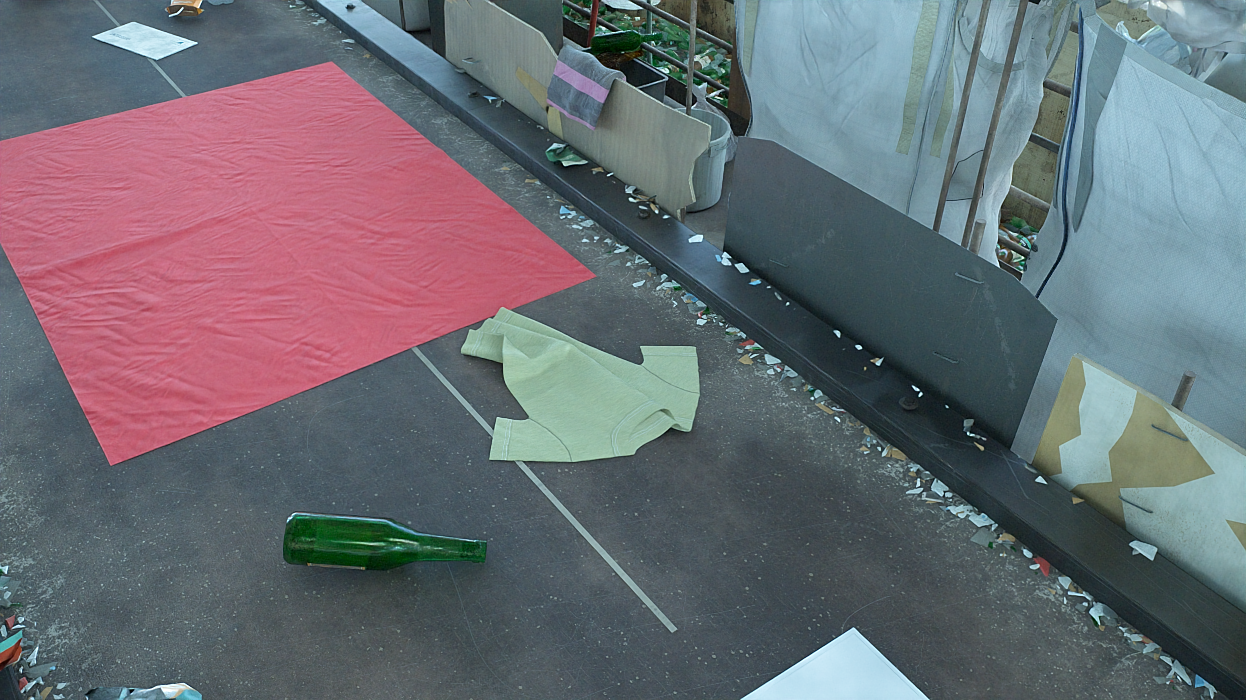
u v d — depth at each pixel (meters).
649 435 1.463
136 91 2.294
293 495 1.365
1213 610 1.201
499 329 1.632
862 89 2.570
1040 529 1.294
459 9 2.266
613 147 1.957
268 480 1.386
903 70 2.453
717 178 3.534
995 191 2.735
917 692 1.150
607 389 1.522
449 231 1.868
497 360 1.581
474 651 1.183
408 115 2.225
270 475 1.393
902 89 2.480
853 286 1.596
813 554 1.302
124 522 1.324
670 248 1.774
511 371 1.542
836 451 1.447
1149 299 2.119
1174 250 2.066
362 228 1.872
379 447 1.438
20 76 2.344
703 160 3.445
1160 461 1.255
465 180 2.012
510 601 1.238
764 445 1.454
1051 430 1.369
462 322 1.660
